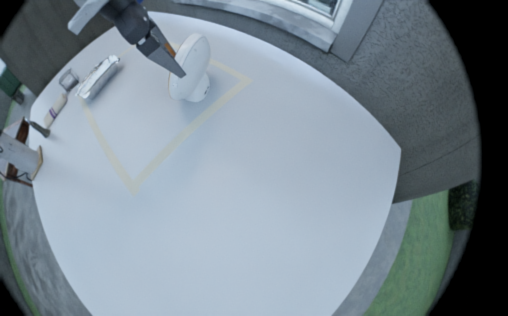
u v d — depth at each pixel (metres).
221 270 0.266
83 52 0.597
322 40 0.516
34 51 0.783
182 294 0.245
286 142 0.358
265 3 0.613
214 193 0.320
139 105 0.401
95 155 0.350
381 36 0.306
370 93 0.550
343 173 0.330
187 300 0.240
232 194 0.319
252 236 0.290
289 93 0.411
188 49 0.251
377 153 0.348
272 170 0.336
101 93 0.432
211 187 0.324
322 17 0.499
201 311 0.231
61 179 0.324
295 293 0.241
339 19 0.443
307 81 0.432
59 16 0.787
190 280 0.257
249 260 0.273
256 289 0.250
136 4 0.130
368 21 0.299
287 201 0.312
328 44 0.511
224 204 0.312
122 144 0.360
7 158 0.176
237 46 0.491
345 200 0.307
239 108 0.390
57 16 0.754
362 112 0.399
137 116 0.388
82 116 0.401
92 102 0.420
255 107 0.391
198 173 0.334
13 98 1.584
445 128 0.229
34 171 0.317
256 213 0.306
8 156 0.179
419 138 0.412
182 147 0.355
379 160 0.341
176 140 0.361
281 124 0.375
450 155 0.233
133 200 0.313
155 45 0.166
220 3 0.663
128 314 0.210
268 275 0.260
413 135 0.442
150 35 0.151
